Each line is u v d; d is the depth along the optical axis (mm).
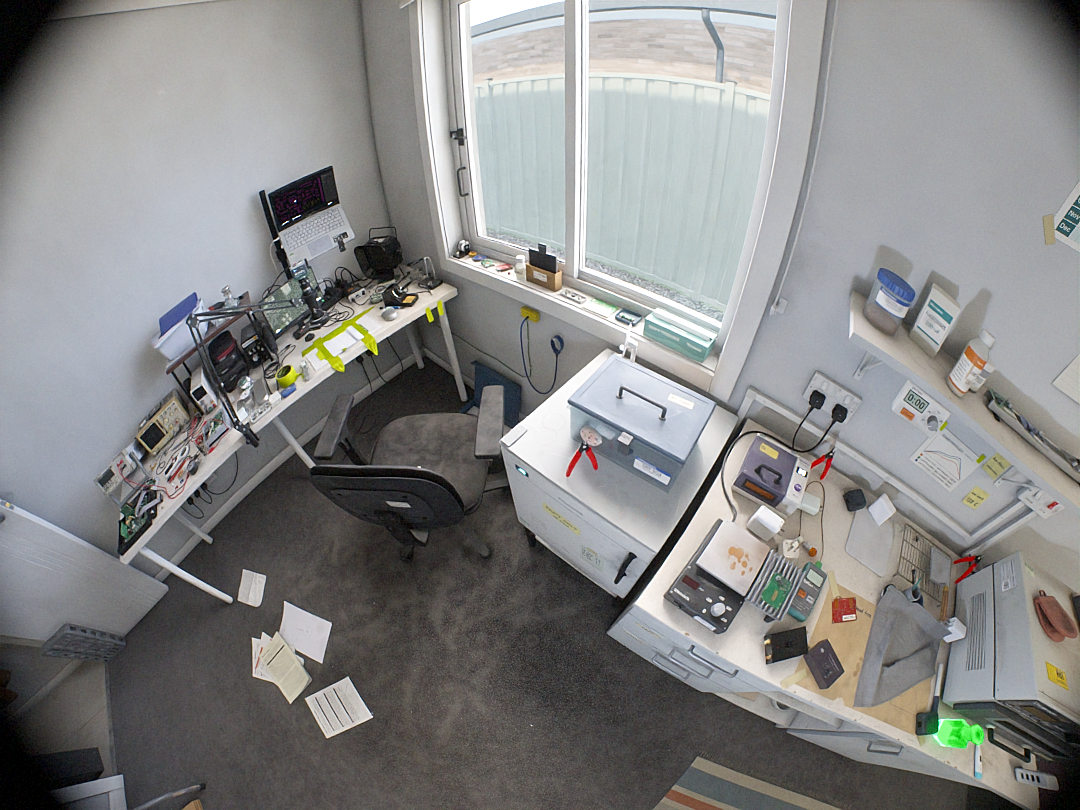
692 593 605
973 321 361
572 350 1349
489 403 1174
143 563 917
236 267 1093
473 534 1426
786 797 571
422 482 810
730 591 598
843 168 434
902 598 497
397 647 1152
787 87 388
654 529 750
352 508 927
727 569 614
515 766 832
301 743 726
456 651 1168
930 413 395
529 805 702
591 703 1029
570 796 735
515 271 1312
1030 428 253
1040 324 228
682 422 773
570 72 728
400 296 1447
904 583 548
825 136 417
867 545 647
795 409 849
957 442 488
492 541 1510
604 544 871
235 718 691
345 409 1160
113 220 464
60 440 469
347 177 1330
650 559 756
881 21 179
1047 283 192
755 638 558
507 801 711
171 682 666
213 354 1020
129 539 582
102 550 672
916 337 449
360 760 748
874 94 283
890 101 269
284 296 1229
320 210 1223
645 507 788
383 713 933
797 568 650
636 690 1056
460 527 1552
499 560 1450
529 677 1107
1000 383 345
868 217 457
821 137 425
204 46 391
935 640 403
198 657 829
